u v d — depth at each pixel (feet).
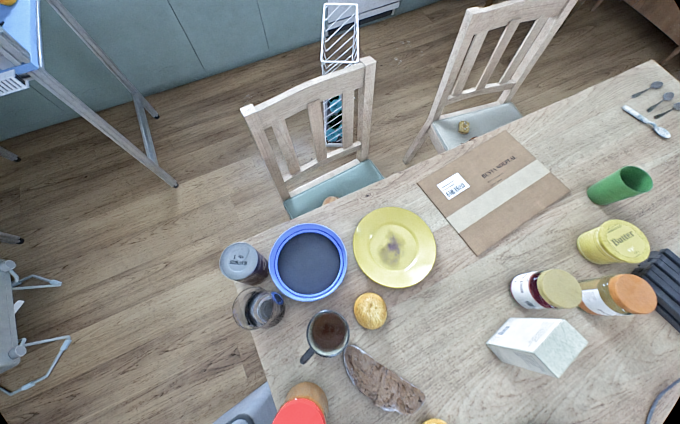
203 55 5.503
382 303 1.915
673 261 2.018
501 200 2.313
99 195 5.006
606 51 6.547
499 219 2.246
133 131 5.567
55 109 5.178
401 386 1.760
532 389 1.800
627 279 1.733
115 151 5.377
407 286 1.974
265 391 2.789
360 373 1.792
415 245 2.155
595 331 1.939
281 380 1.807
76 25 3.910
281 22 5.637
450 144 3.726
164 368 3.948
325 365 1.842
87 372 3.928
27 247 4.623
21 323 4.170
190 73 5.696
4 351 3.190
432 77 6.212
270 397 2.732
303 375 1.819
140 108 4.903
